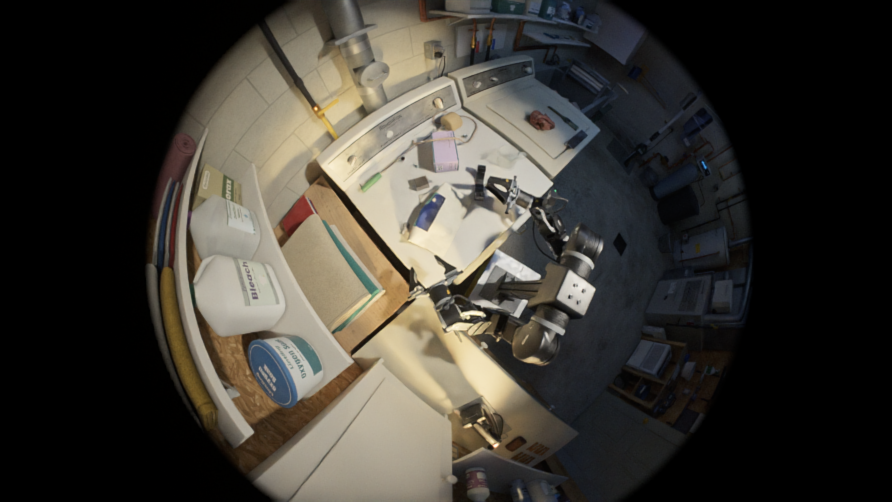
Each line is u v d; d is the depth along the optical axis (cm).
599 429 101.0
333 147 65.1
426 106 74.5
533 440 66.3
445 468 32.1
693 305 77.8
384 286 77.3
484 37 59.5
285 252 56.8
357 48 32.7
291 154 61.2
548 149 83.8
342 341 74.1
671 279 136.4
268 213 72.4
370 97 59.8
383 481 17.4
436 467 30.5
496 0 22.9
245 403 15.2
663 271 166.6
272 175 59.8
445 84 70.0
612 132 192.9
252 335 33.5
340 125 70.8
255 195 40.9
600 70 116.0
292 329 36.2
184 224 8.1
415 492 17.7
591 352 156.9
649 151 150.7
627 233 172.8
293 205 82.0
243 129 29.7
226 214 25.0
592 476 45.6
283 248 57.2
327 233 60.5
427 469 28.1
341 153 66.8
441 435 47.9
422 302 76.5
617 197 178.3
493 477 38.6
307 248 56.7
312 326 36.4
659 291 151.4
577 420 139.5
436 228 75.7
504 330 59.1
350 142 66.1
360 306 63.9
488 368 73.1
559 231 65.3
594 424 113.6
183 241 7.6
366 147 72.5
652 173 164.4
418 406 57.2
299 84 33.4
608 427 93.1
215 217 20.6
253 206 40.4
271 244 38.8
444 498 18.7
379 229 78.5
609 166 183.9
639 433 50.8
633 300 162.9
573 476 61.9
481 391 71.6
